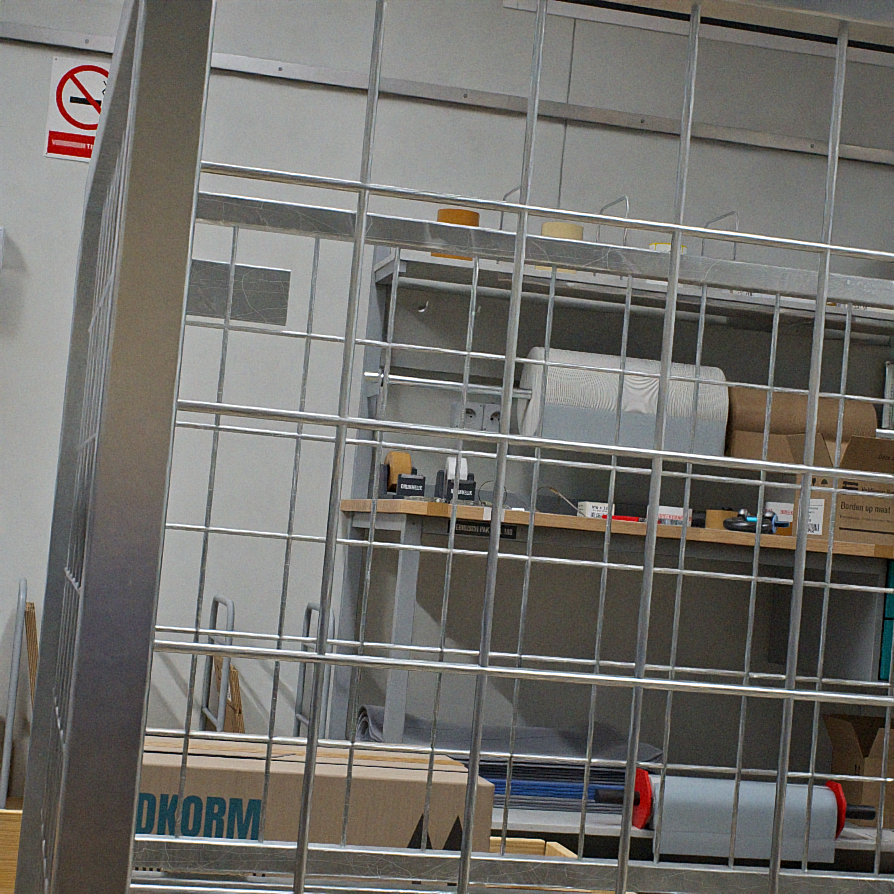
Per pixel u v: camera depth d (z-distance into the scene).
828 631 4.700
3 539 4.744
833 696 0.684
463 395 1.356
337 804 2.446
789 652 0.682
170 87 0.626
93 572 0.616
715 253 5.187
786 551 4.399
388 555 4.962
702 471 5.162
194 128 0.627
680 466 5.149
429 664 0.651
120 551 0.618
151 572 0.621
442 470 4.799
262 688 4.879
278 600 4.894
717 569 5.165
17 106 4.780
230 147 4.897
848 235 5.276
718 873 1.381
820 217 5.259
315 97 4.950
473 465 5.019
